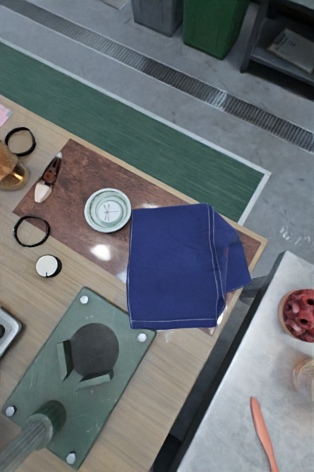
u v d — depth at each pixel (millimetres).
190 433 447
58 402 420
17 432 432
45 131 580
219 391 440
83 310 458
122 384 426
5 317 450
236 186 1460
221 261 448
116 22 1798
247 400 435
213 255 462
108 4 1839
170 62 1698
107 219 513
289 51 1516
